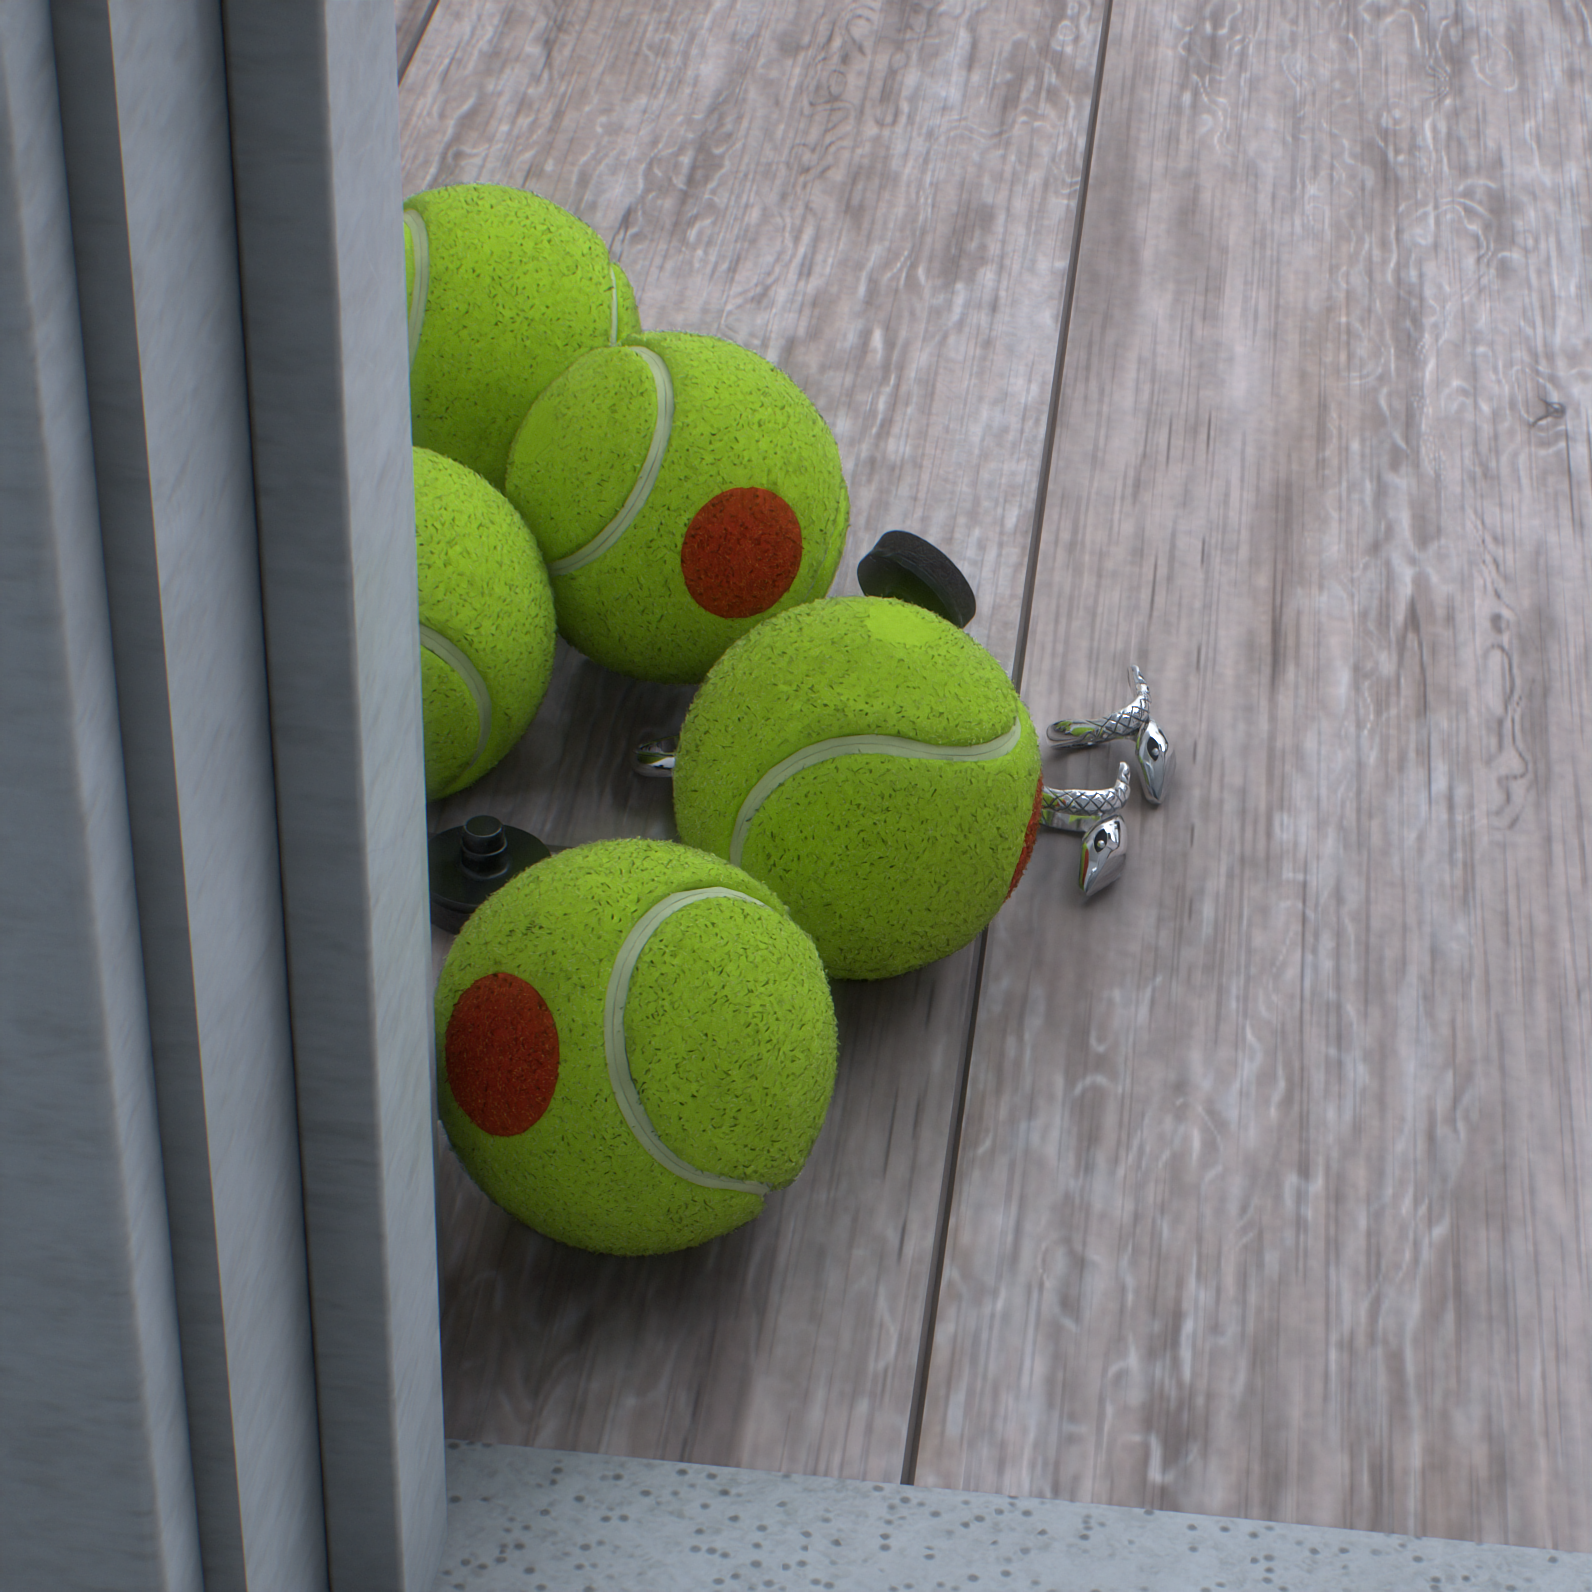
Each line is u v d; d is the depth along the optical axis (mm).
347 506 426
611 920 587
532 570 696
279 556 431
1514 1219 651
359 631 438
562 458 704
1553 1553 590
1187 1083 672
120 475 381
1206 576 805
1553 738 768
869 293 889
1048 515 819
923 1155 651
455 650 681
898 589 763
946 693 652
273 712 444
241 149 400
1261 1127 665
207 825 419
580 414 705
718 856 656
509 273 755
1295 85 998
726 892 602
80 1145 413
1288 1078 676
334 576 432
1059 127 967
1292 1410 610
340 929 463
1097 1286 629
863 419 843
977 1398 606
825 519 719
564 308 760
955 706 652
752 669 655
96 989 400
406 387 508
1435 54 1021
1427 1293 635
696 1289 620
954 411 850
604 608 710
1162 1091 670
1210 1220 644
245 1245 459
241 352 414
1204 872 722
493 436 761
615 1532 573
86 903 393
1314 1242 642
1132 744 753
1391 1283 636
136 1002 415
